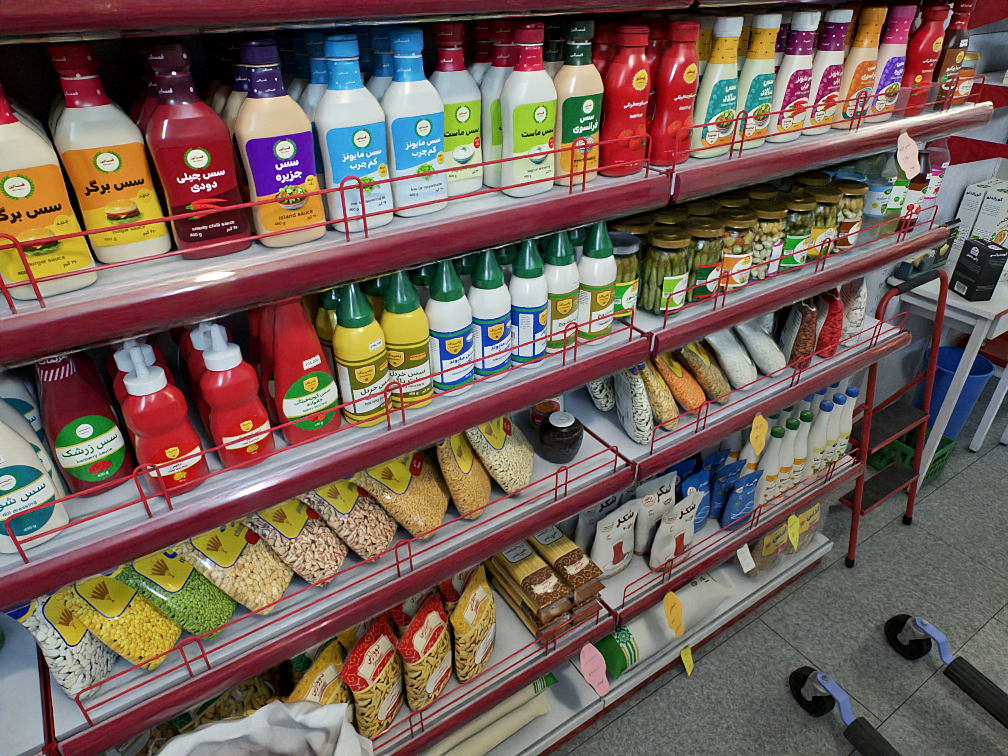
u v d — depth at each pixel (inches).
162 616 36.96
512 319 40.28
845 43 48.58
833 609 83.19
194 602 37.02
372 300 37.05
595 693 68.77
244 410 32.37
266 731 36.82
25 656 37.61
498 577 61.72
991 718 71.10
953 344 116.39
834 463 75.51
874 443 82.38
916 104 53.31
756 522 70.50
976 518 96.61
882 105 50.87
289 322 32.01
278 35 32.05
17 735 33.74
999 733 69.71
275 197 28.40
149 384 29.13
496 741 62.30
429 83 30.91
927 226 63.96
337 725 36.07
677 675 75.72
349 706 49.99
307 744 37.44
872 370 77.61
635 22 40.39
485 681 54.30
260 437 33.39
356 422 35.40
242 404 32.16
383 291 36.83
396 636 55.57
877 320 72.12
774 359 60.36
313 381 33.88
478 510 45.66
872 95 48.34
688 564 66.30
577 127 35.91
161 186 28.47
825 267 55.79
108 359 33.07
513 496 48.65
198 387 34.00
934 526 95.31
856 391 73.11
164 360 34.39
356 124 28.91
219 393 31.20
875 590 85.66
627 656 67.56
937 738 69.31
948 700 72.86
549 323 42.28
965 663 71.20
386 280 36.73
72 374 29.47
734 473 69.47
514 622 60.36
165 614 36.34
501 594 62.34
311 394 34.12
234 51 27.38
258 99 26.67
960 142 79.54
